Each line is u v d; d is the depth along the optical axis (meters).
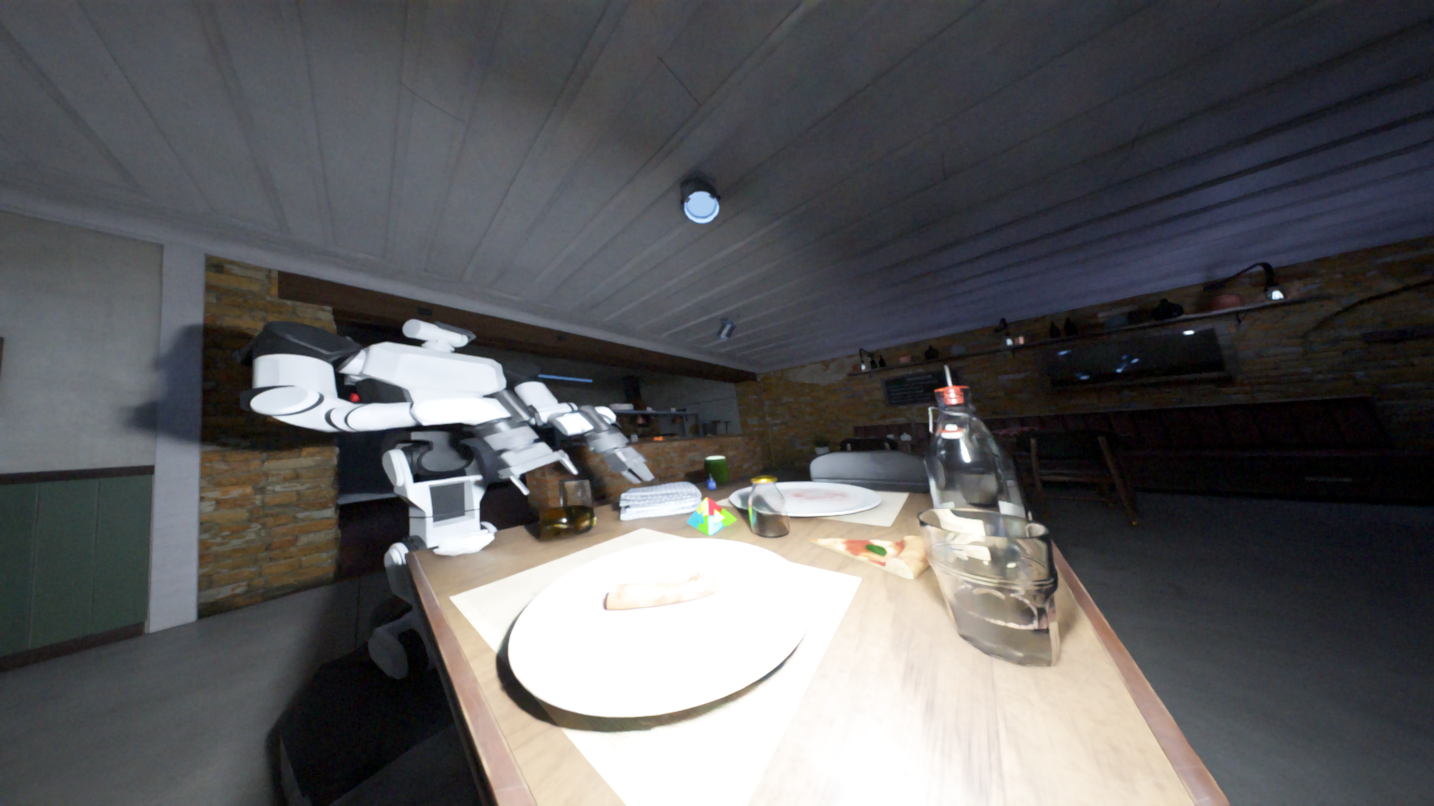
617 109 0.981
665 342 3.385
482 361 0.815
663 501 0.631
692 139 1.088
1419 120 1.187
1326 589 1.008
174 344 1.307
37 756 0.688
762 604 0.276
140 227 1.289
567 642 0.237
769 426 5.045
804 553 0.396
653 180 1.252
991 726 0.160
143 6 0.707
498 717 0.183
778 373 4.905
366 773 0.470
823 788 0.137
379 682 0.706
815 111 1.032
